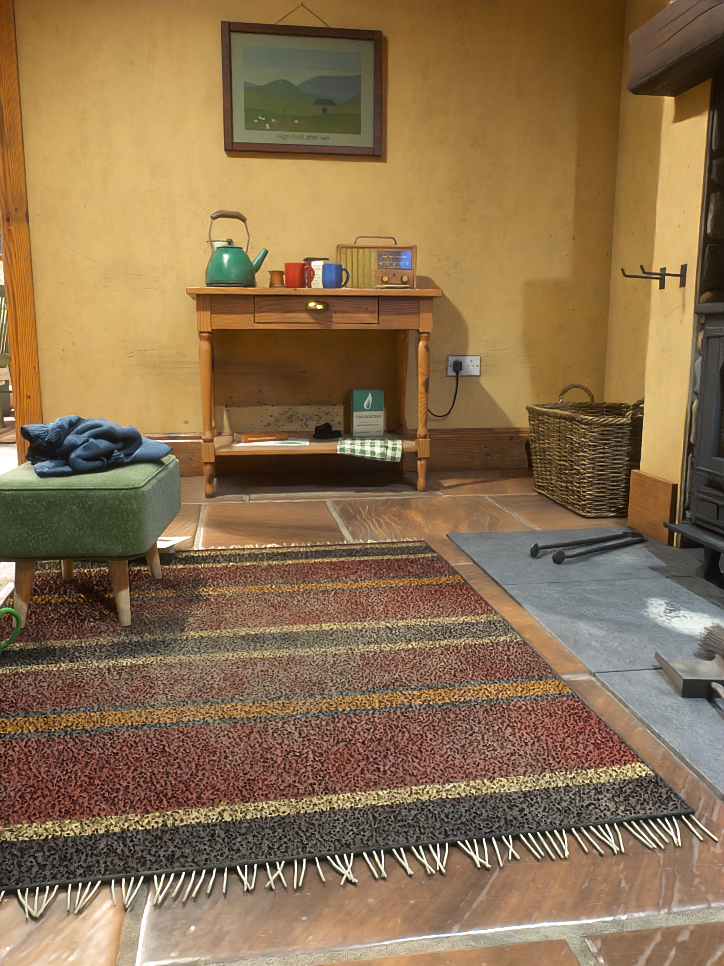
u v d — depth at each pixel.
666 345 2.298
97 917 0.831
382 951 0.789
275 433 3.135
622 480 2.629
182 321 3.298
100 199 3.169
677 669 1.408
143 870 0.890
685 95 2.170
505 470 3.570
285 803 1.013
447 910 0.842
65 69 3.069
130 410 3.329
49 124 3.094
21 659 1.466
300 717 1.244
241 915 0.835
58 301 3.212
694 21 1.868
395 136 3.297
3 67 3.017
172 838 0.947
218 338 3.332
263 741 1.166
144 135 3.152
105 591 1.841
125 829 0.963
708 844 0.950
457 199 3.381
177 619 1.660
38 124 3.088
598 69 3.374
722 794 1.047
